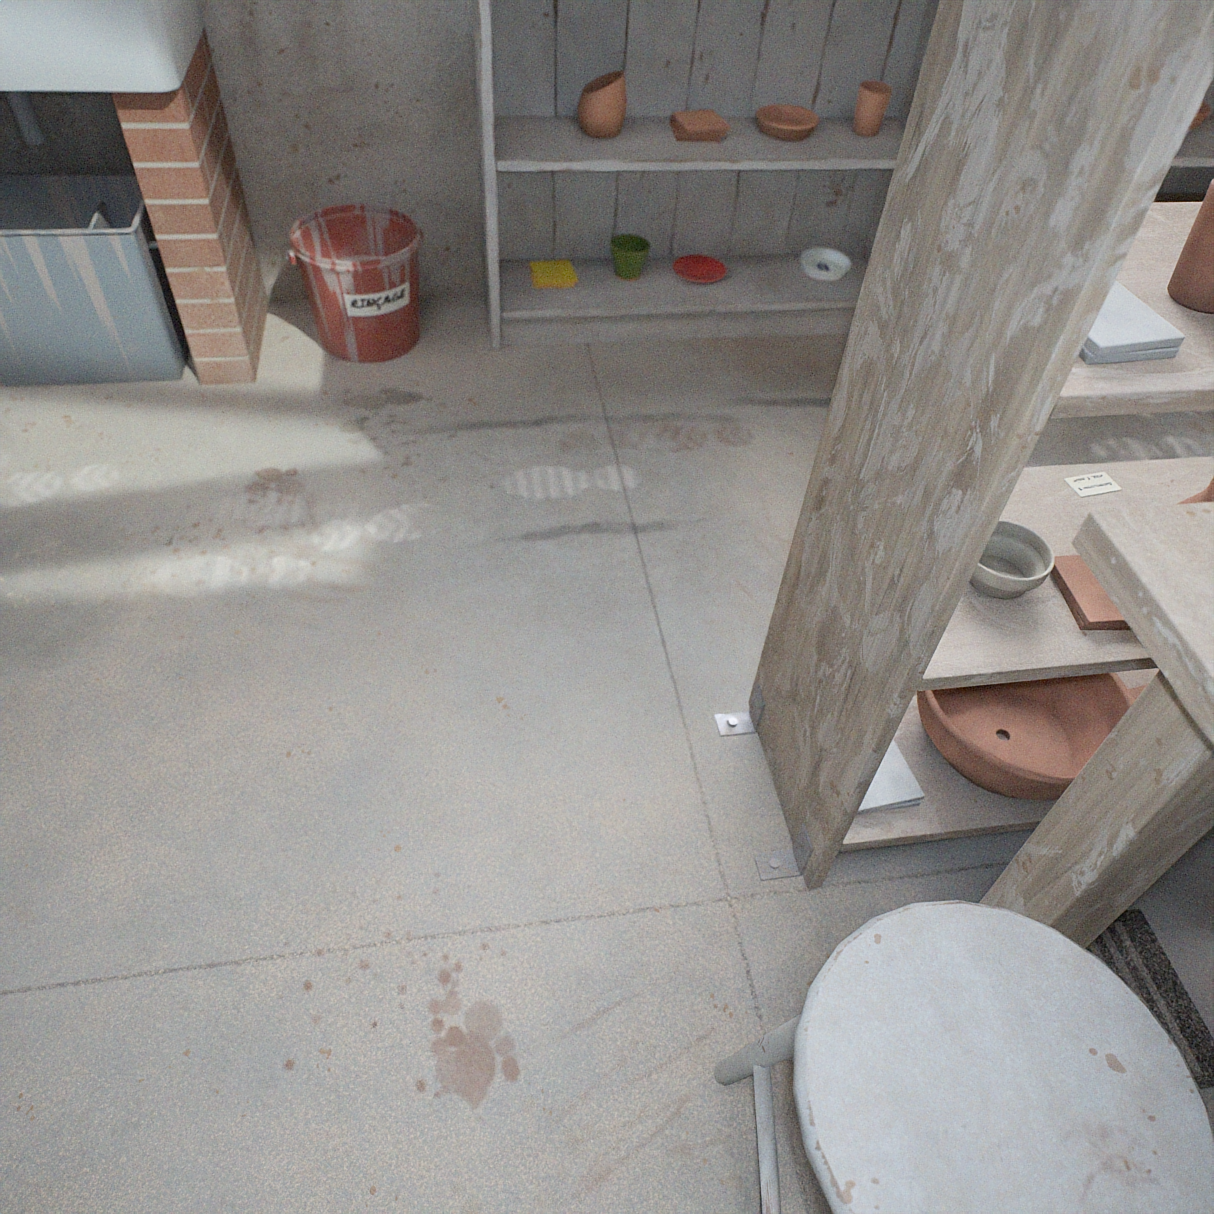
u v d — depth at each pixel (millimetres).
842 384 1036
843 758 1116
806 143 1980
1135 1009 744
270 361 2048
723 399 2055
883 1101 687
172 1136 1037
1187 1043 1171
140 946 1175
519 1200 1016
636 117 2020
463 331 2176
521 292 2119
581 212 2163
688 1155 1055
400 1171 1027
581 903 1249
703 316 2173
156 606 1554
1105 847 794
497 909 1236
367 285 1917
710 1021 1155
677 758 1413
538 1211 1010
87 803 1304
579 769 1390
